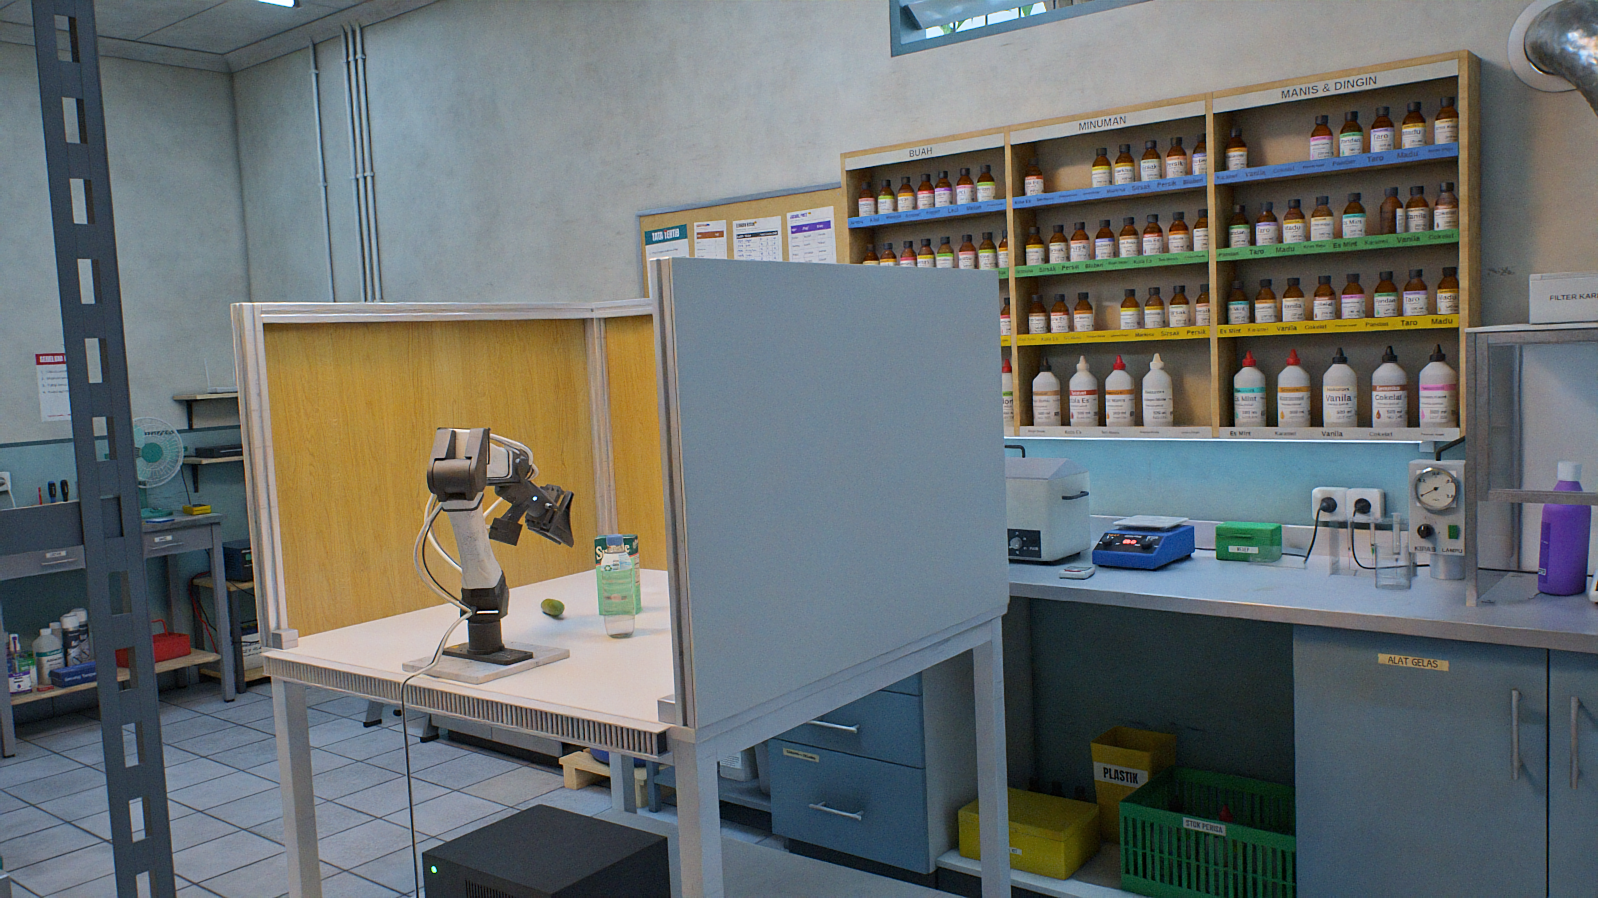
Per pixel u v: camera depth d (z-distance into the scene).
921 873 3.336
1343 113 2.995
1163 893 2.988
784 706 2.132
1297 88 2.928
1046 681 3.654
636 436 3.366
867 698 3.323
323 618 2.776
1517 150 2.786
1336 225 3.028
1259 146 3.124
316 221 5.825
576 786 4.321
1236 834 2.862
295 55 5.802
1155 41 3.273
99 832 4.134
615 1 4.483
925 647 2.496
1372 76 2.825
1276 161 3.101
